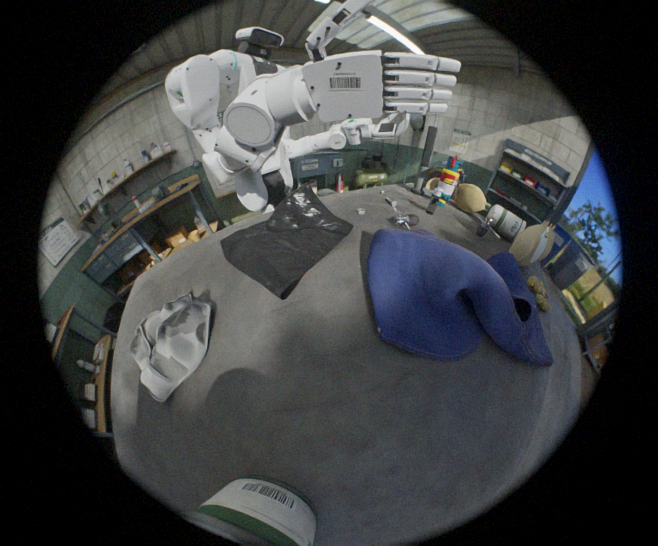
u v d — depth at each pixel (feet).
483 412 0.199
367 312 0.535
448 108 3.492
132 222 2.243
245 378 0.362
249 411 0.289
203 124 0.627
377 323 0.461
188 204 4.756
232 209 6.345
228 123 0.358
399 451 0.197
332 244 0.796
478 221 1.175
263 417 0.282
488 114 2.146
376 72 0.198
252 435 0.235
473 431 0.166
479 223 1.140
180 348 0.330
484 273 0.341
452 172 1.035
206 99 0.438
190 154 3.496
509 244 0.890
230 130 0.398
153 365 0.231
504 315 0.295
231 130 0.400
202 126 0.637
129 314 0.433
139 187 2.628
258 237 0.684
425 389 0.322
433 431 0.218
